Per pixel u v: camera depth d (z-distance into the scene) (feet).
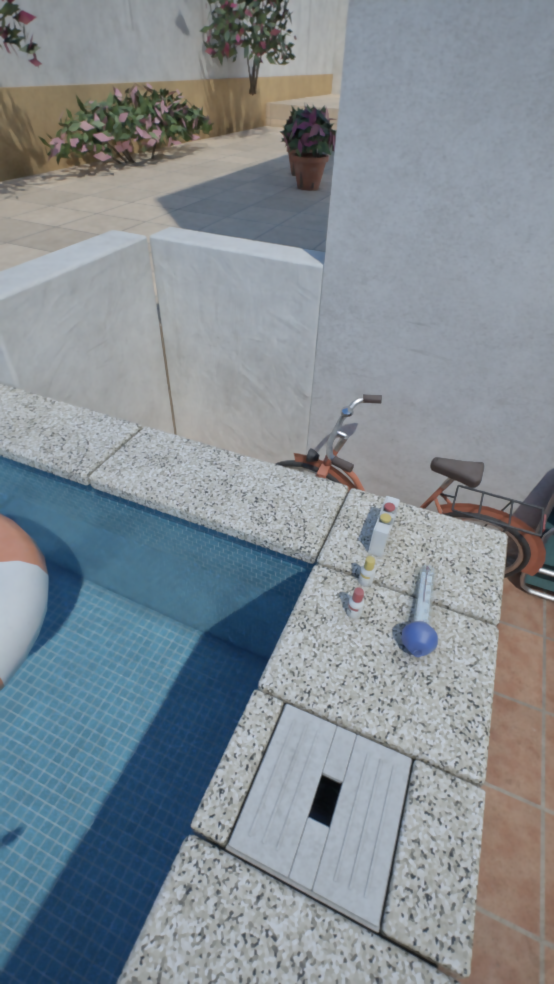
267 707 2.513
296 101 25.675
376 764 2.337
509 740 4.965
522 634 5.891
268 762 2.326
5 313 4.417
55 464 3.912
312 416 6.610
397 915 1.927
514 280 4.671
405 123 4.258
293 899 1.951
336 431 5.460
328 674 2.659
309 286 5.500
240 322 6.142
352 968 1.811
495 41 3.739
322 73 29.519
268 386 6.588
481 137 4.117
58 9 13.152
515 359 5.115
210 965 1.804
